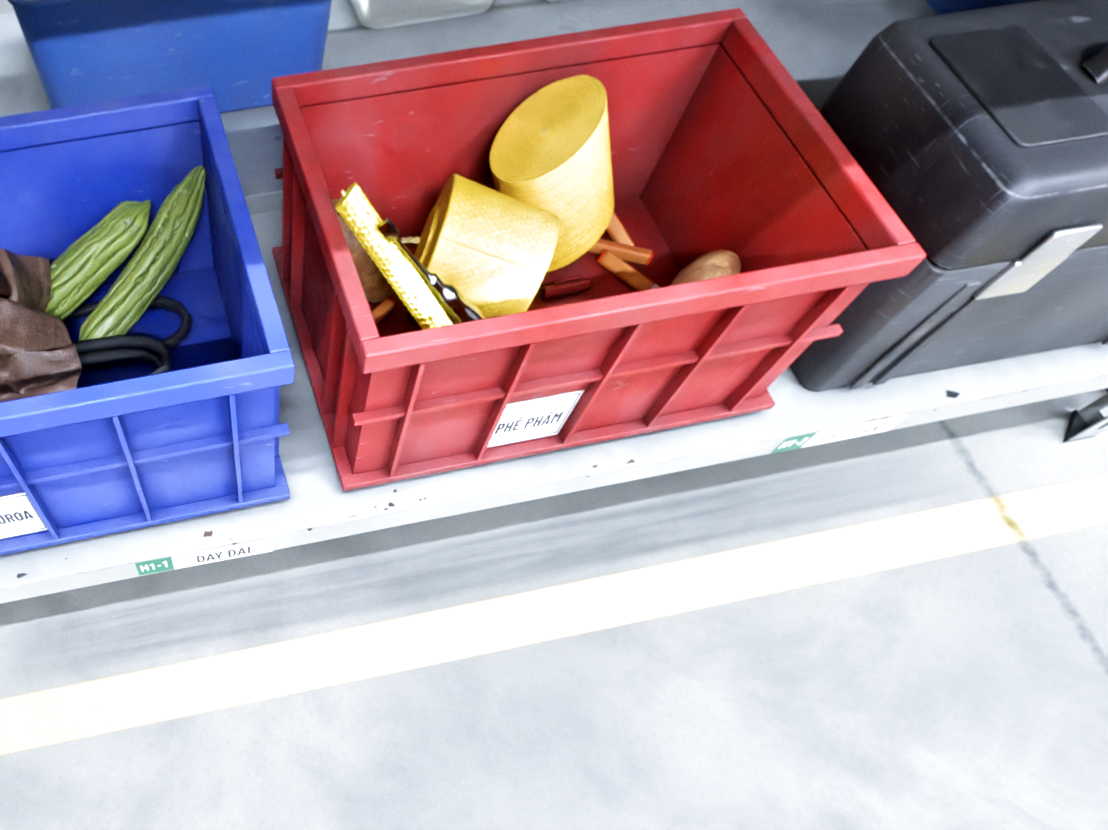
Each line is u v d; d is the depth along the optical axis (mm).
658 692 613
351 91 502
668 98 559
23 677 623
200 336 588
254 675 622
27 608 648
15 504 482
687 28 511
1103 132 418
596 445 561
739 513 677
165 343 574
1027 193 412
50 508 496
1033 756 591
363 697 614
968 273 463
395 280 474
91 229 527
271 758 595
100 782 589
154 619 642
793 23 753
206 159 507
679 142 584
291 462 558
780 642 629
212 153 468
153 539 534
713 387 533
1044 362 587
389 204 594
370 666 624
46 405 392
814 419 568
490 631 635
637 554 662
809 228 486
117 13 604
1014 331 547
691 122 567
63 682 621
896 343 529
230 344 585
